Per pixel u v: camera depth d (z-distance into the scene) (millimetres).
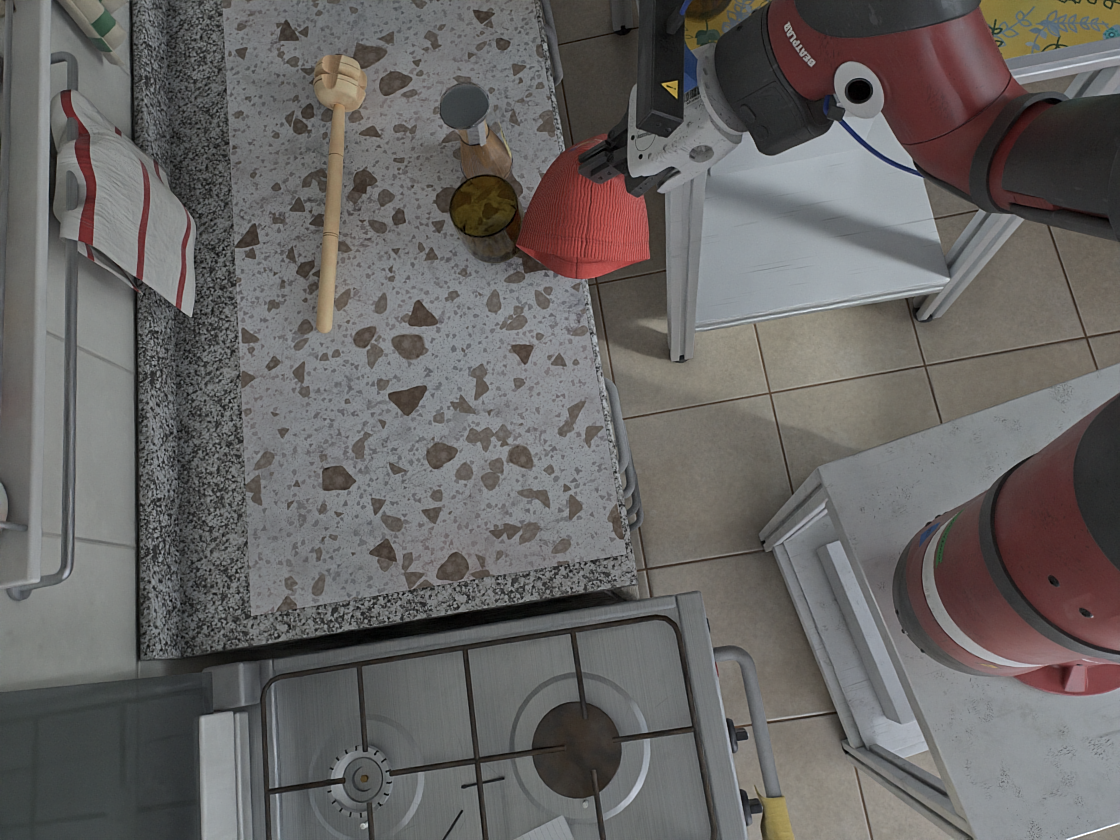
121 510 872
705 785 795
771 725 1615
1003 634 464
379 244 993
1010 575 418
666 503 1749
